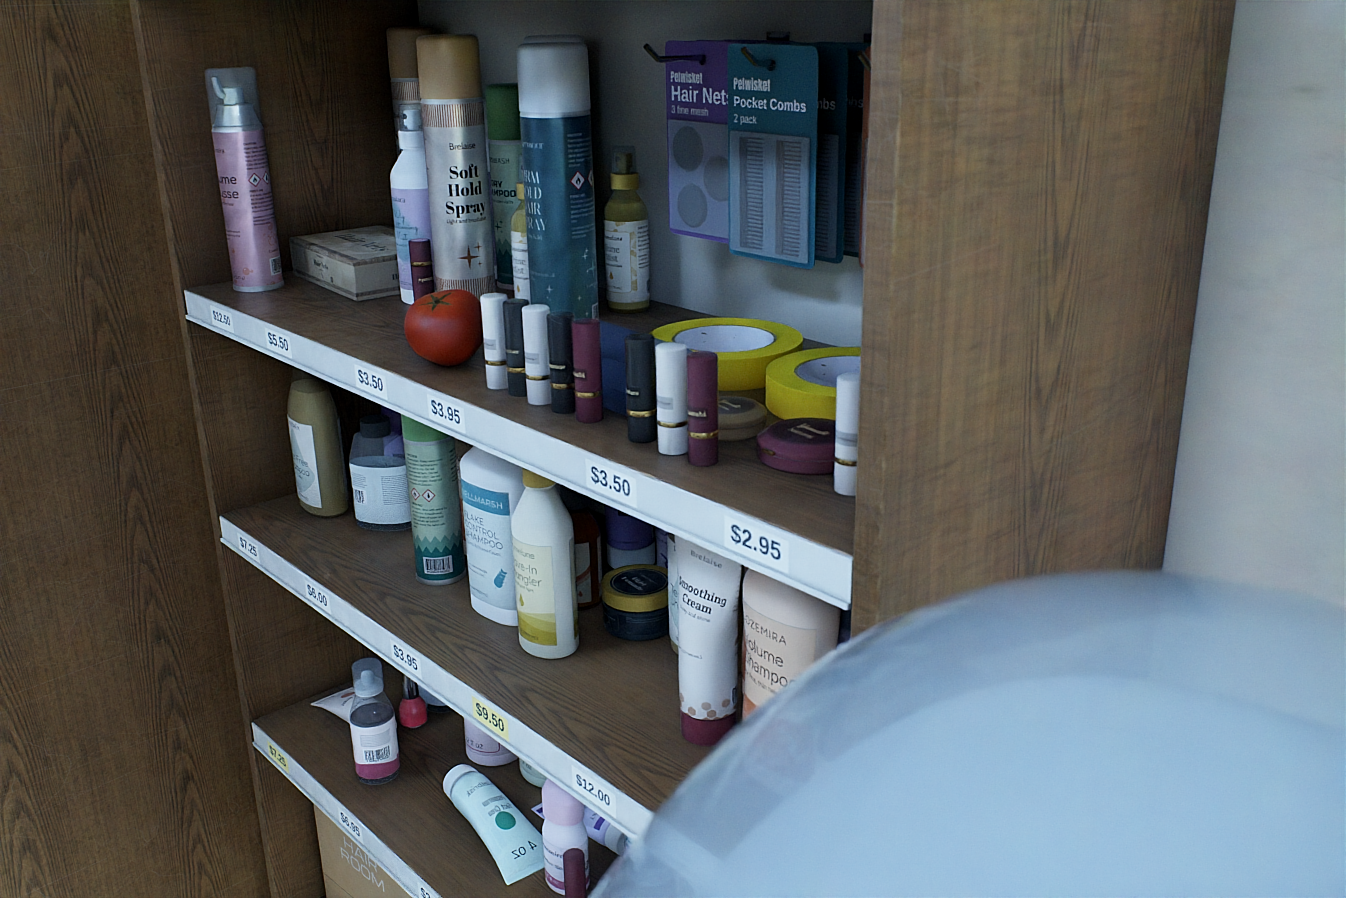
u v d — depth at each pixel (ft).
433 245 3.590
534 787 4.303
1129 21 2.174
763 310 3.537
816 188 2.796
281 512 4.444
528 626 3.426
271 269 4.104
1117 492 2.588
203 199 4.124
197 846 5.047
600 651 3.475
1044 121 2.074
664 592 3.504
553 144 3.196
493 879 3.863
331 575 3.957
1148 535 2.741
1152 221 2.405
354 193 4.483
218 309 3.959
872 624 2.115
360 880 4.777
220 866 5.145
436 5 4.379
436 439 3.721
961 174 1.955
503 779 4.350
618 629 3.530
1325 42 2.327
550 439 2.724
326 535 4.249
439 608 3.733
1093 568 2.600
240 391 4.376
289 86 4.226
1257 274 2.526
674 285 3.797
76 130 4.089
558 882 3.772
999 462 2.244
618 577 3.605
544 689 3.292
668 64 3.187
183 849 5.005
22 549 4.286
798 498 2.371
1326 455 2.511
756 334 3.255
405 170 3.744
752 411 2.687
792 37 3.215
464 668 3.401
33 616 4.366
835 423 2.602
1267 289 2.518
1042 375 2.270
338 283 4.021
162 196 4.067
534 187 3.253
